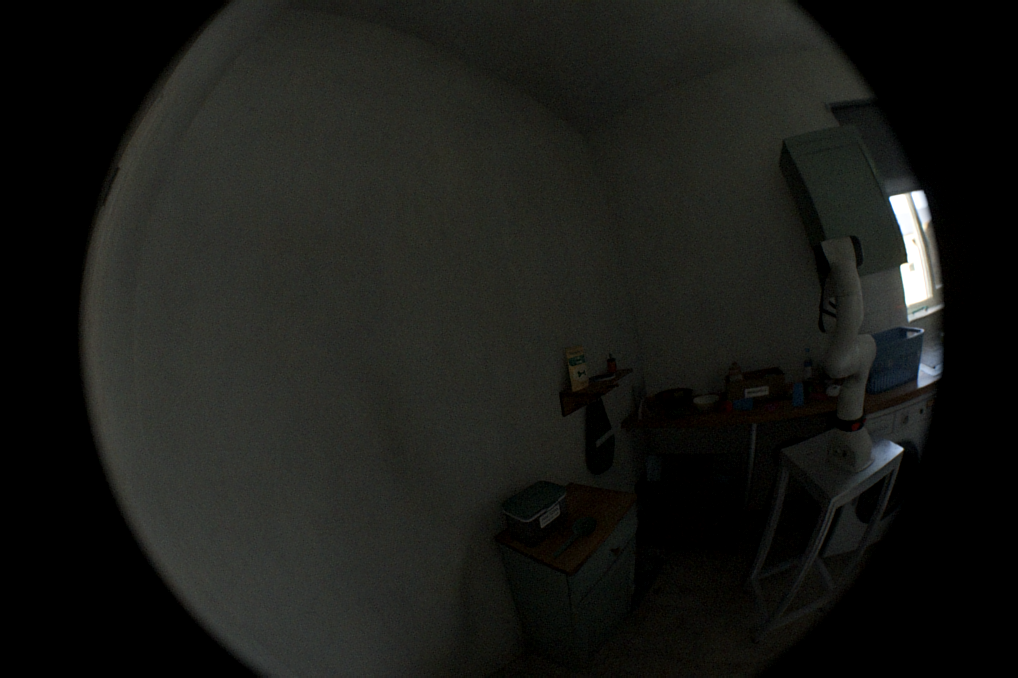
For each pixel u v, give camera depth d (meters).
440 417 0.682
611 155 1.731
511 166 1.098
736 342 1.256
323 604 0.304
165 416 0.201
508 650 0.561
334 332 0.534
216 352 0.329
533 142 1.288
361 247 0.606
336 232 0.561
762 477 1.044
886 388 0.289
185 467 0.208
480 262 0.875
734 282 1.245
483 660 0.488
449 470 0.664
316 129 0.515
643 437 1.595
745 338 1.213
